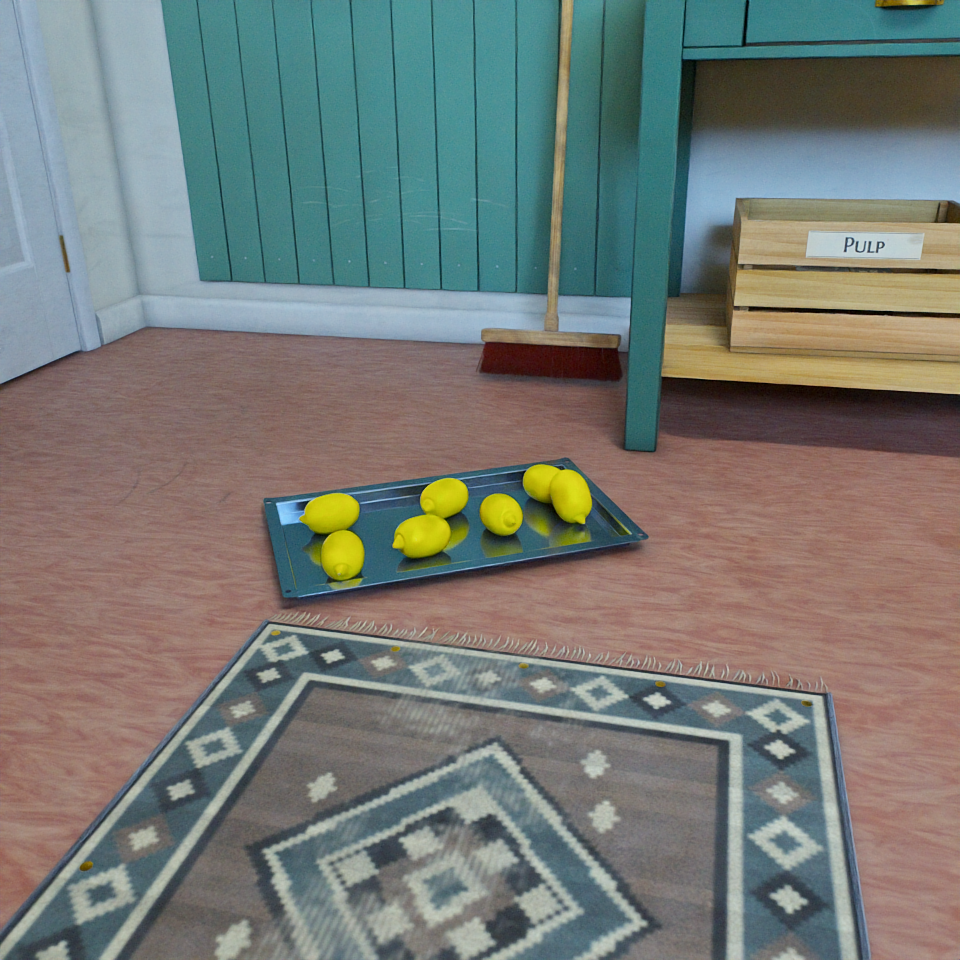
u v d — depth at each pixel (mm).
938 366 1636
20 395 2073
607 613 1211
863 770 936
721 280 2206
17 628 1200
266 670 1099
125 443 1794
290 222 2400
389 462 1687
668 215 1536
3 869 836
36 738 1001
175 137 2395
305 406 1976
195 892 803
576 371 2047
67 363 2297
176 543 1410
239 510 1513
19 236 2160
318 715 1021
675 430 1813
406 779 927
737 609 1215
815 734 980
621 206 2184
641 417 1687
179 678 1096
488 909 782
